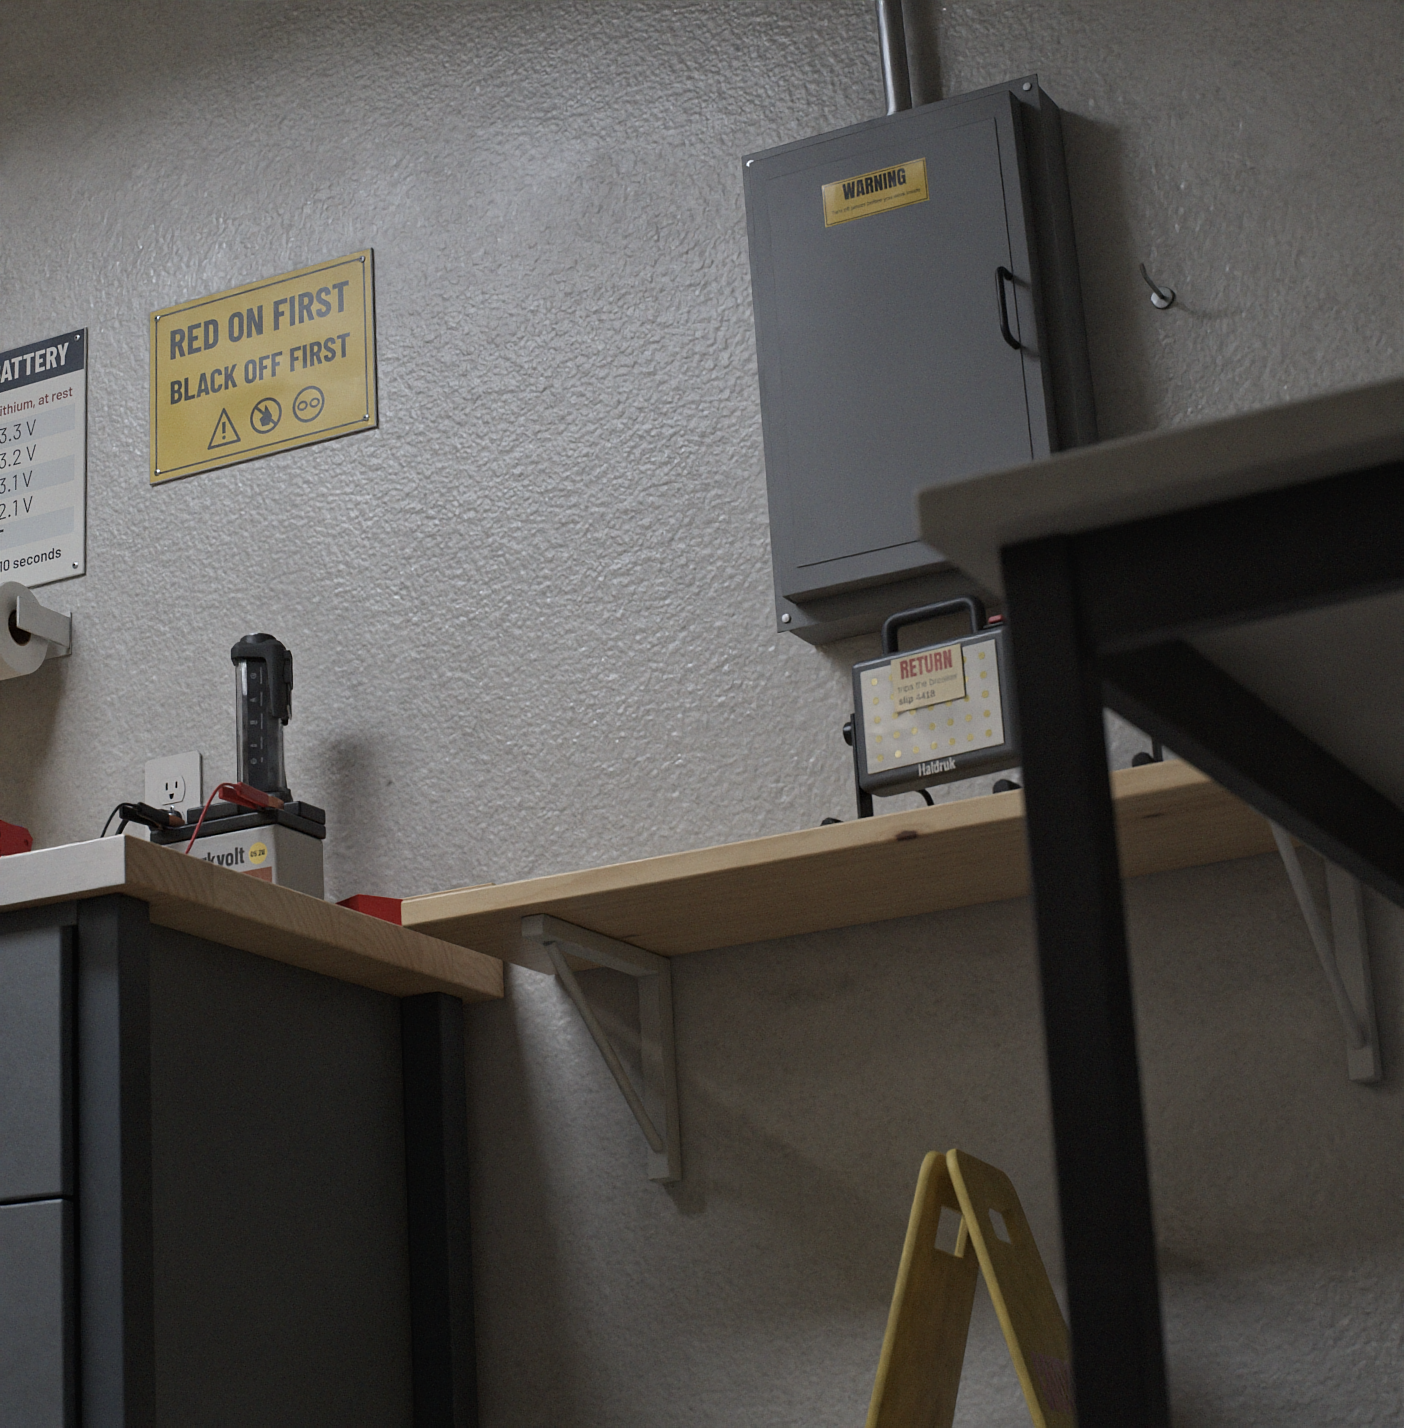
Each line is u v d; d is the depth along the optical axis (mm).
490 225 3426
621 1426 2929
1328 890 2718
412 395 3411
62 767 3502
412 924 2881
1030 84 3055
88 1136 2598
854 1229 2874
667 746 3126
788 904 2866
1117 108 3082
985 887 2842
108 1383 2515
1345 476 1468
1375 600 1653
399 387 3423
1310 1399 2614
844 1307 2855
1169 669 1662
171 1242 2683
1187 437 1476
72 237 3732
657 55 3381
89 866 2639
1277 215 2962
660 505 3213
